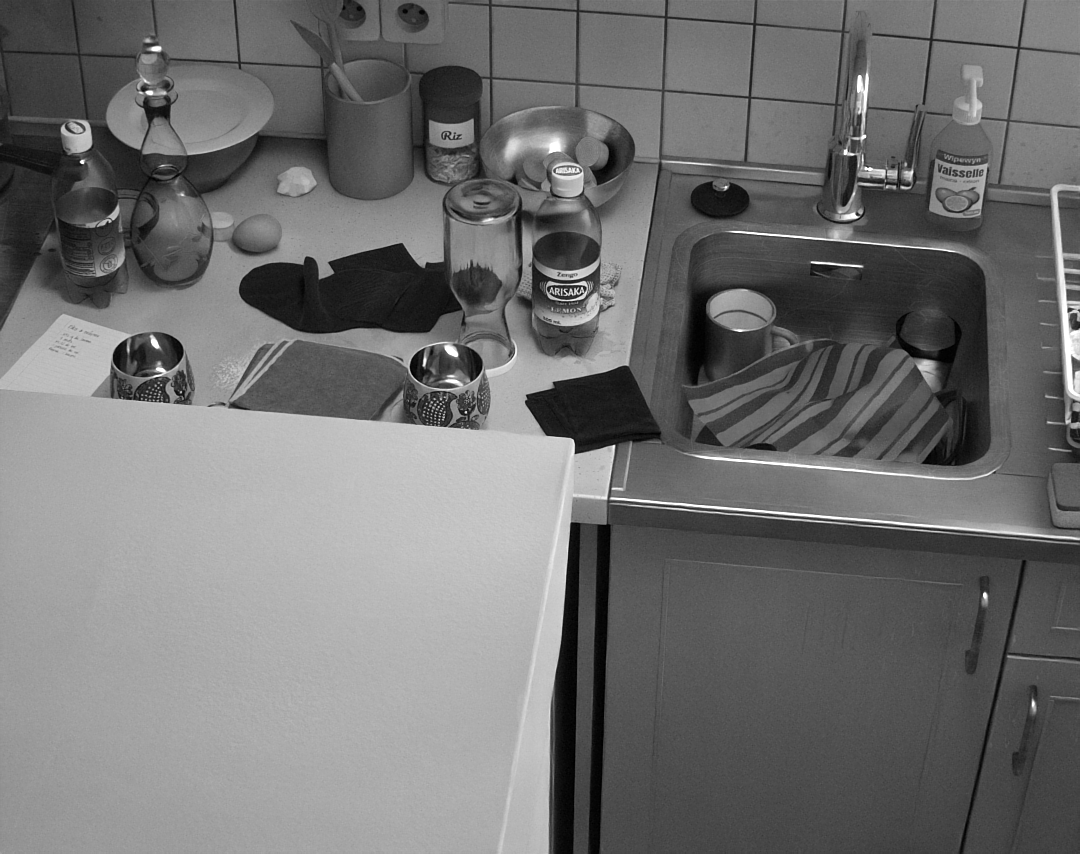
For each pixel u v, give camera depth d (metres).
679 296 2.497
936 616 2.328
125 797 0.432
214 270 2.520
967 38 2.519
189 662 0.459
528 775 0.468
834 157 2.558
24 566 0.479
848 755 2.486
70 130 2.339
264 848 0.423
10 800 0.431
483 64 2.625
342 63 2.572
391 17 2.549
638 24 2.563
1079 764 2.454
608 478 2.269
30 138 2.715
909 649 2.364
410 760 0.440
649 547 2.311
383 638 0.465
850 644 2.370
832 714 2.445
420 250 2.549
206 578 0.477
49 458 0.505
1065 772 2.465
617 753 2.530
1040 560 2.231
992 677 2.378
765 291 2.636
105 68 2.689
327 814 0.430
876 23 2.522
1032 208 2.635
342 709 0.450
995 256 2.562
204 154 2.547
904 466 2.290
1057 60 2.521
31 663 0.458
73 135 2.333
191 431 0.512
